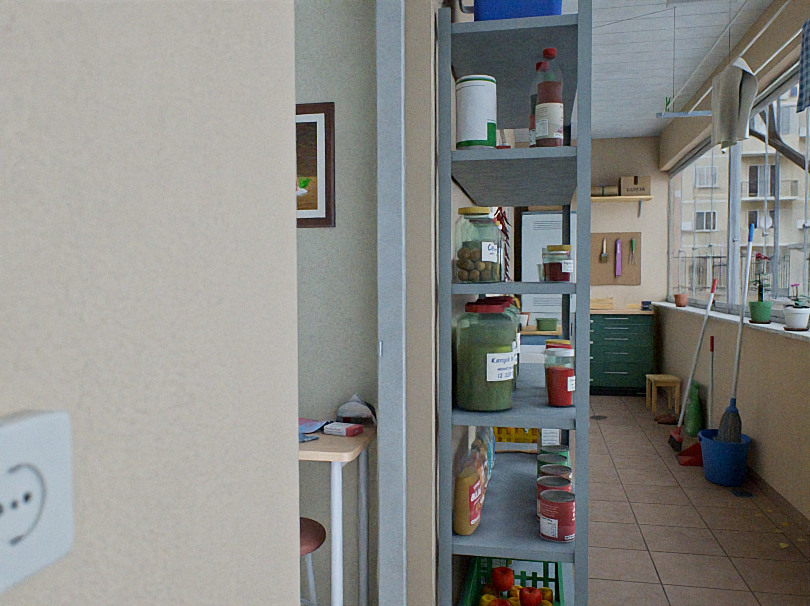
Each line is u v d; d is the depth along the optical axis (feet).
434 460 6.005
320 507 7.614
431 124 5.764
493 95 6.180
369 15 7.284
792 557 9.636
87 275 1.392
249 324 2.169
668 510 11.603
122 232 1.508
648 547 10.012
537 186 7.555
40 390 1.262
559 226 23.176
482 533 6.294
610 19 13.006
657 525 10.911
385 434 5.804
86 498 1.392
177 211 1.736
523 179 7.018
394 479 5.803
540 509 6.223
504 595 7.544
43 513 1.166
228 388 2.024
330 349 7.518
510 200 8.899
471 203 9.133
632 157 23.923
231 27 2.034
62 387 1.320
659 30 13.593
